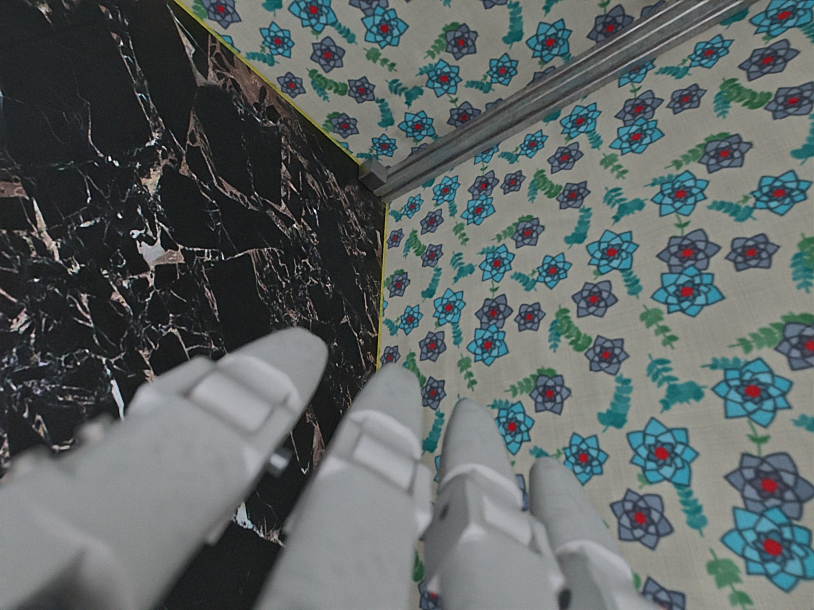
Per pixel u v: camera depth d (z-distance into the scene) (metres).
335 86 0.515
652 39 0.433
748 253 0.328
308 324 0.456
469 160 0.565
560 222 0.441
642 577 0.291
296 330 0.082
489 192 0.520
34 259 0.287
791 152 0.337
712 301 0.330
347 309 0.510
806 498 0.260
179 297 0.355
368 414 0.071
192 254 0.375
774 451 0.276
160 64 0.405
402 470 0.061
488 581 0.050
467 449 0.080
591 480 0.332
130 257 0.334
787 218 0.321
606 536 0.076
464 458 0.077
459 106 0.533
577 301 0.396
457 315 0.476
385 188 0.613
